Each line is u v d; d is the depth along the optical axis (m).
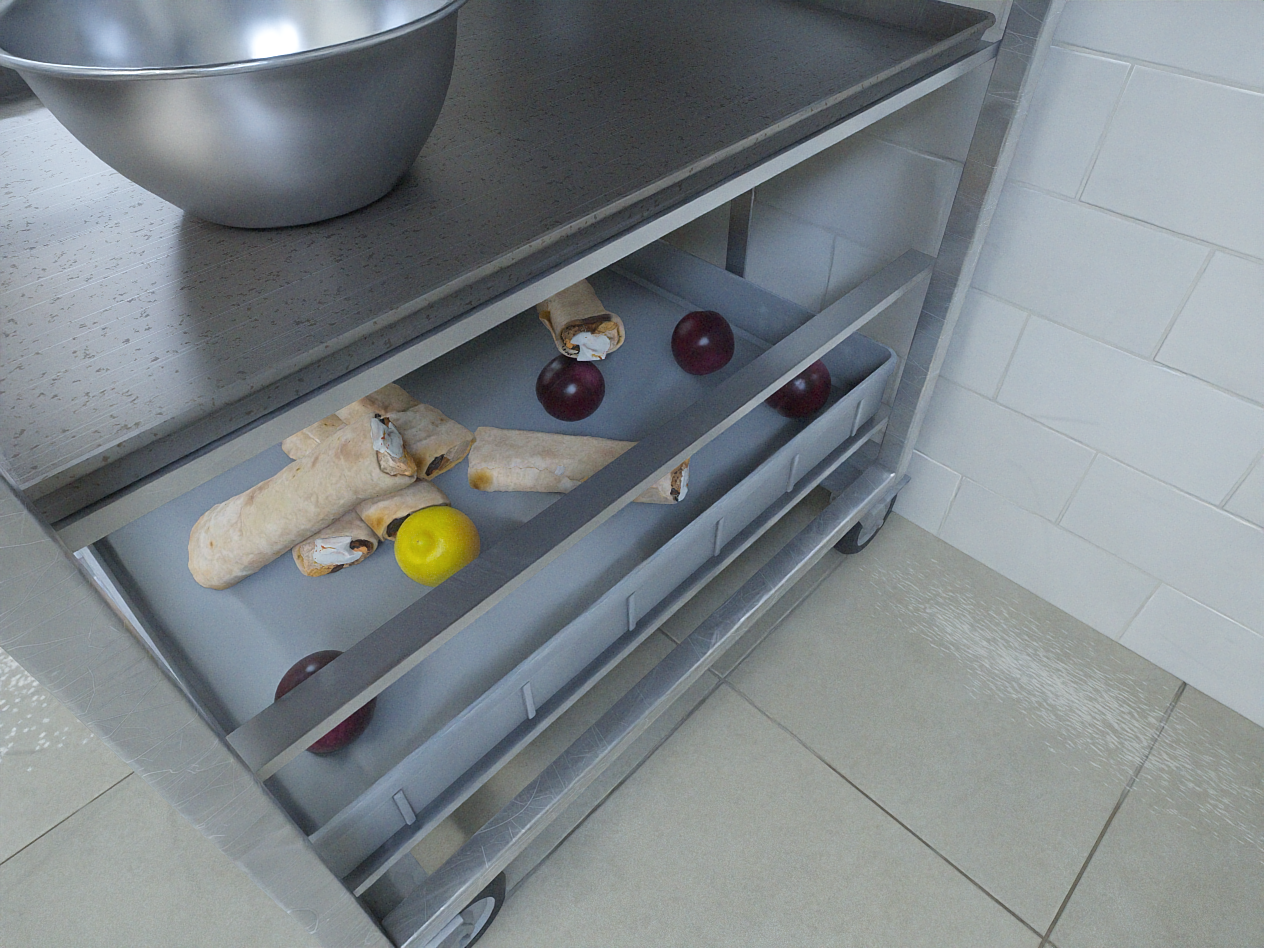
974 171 0.562
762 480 0.610
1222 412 0.622
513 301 0.310
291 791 0.493
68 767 0.728
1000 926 0.628
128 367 0.288
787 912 0.637
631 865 0.663
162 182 0.317
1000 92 0.523
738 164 0.393
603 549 0.626
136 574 0.613
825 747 0.734
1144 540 0.727
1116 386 0.670
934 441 0.839
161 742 0.259
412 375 0.784
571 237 0.331
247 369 0.287
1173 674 0.781
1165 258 0.594
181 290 0.324
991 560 0.870
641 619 0.591
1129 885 0.648
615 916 0.636
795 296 0.870
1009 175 0.642
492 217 0.365
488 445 0.655
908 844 0.673
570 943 0.623
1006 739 0.738
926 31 0.540
